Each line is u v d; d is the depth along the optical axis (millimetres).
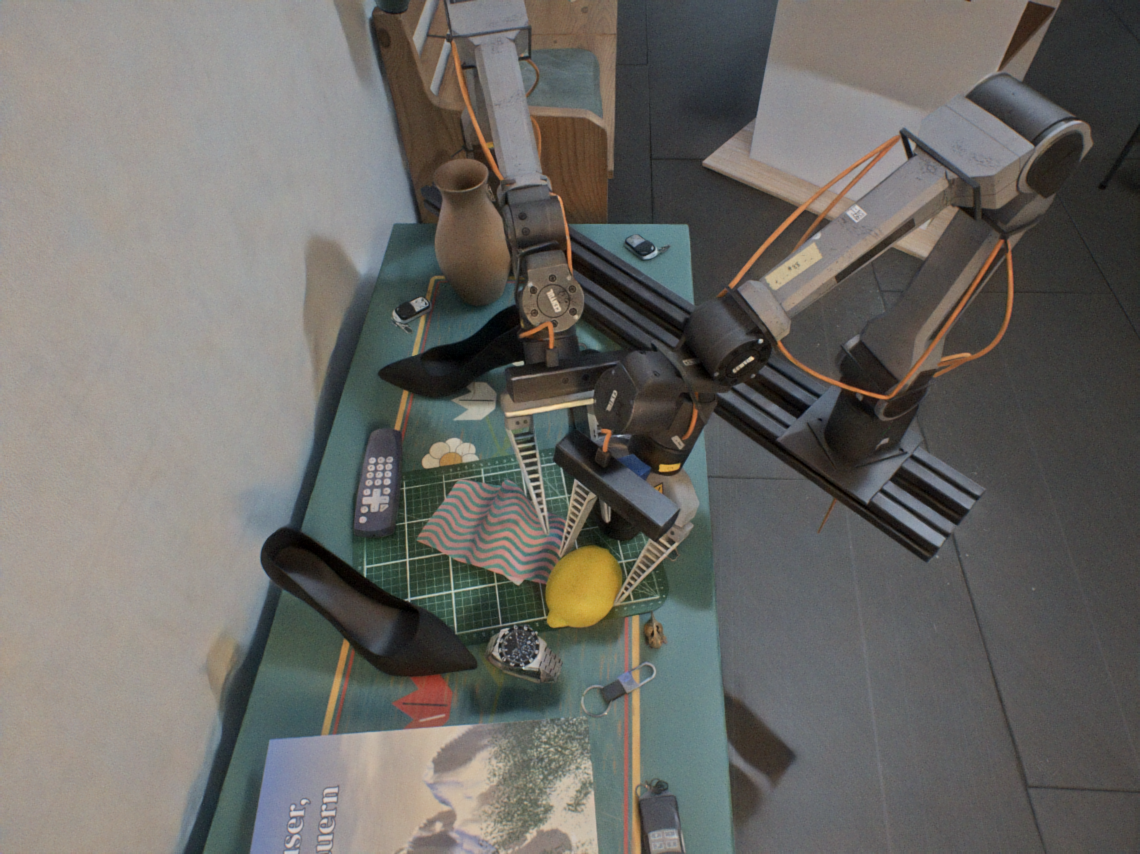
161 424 731
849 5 1819
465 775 668
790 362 1812
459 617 816
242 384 890
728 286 607
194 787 803
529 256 671
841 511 1557
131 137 677
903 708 1313
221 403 843
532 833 639
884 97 1907
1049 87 2519
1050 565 1466
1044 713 1298
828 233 587
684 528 705
